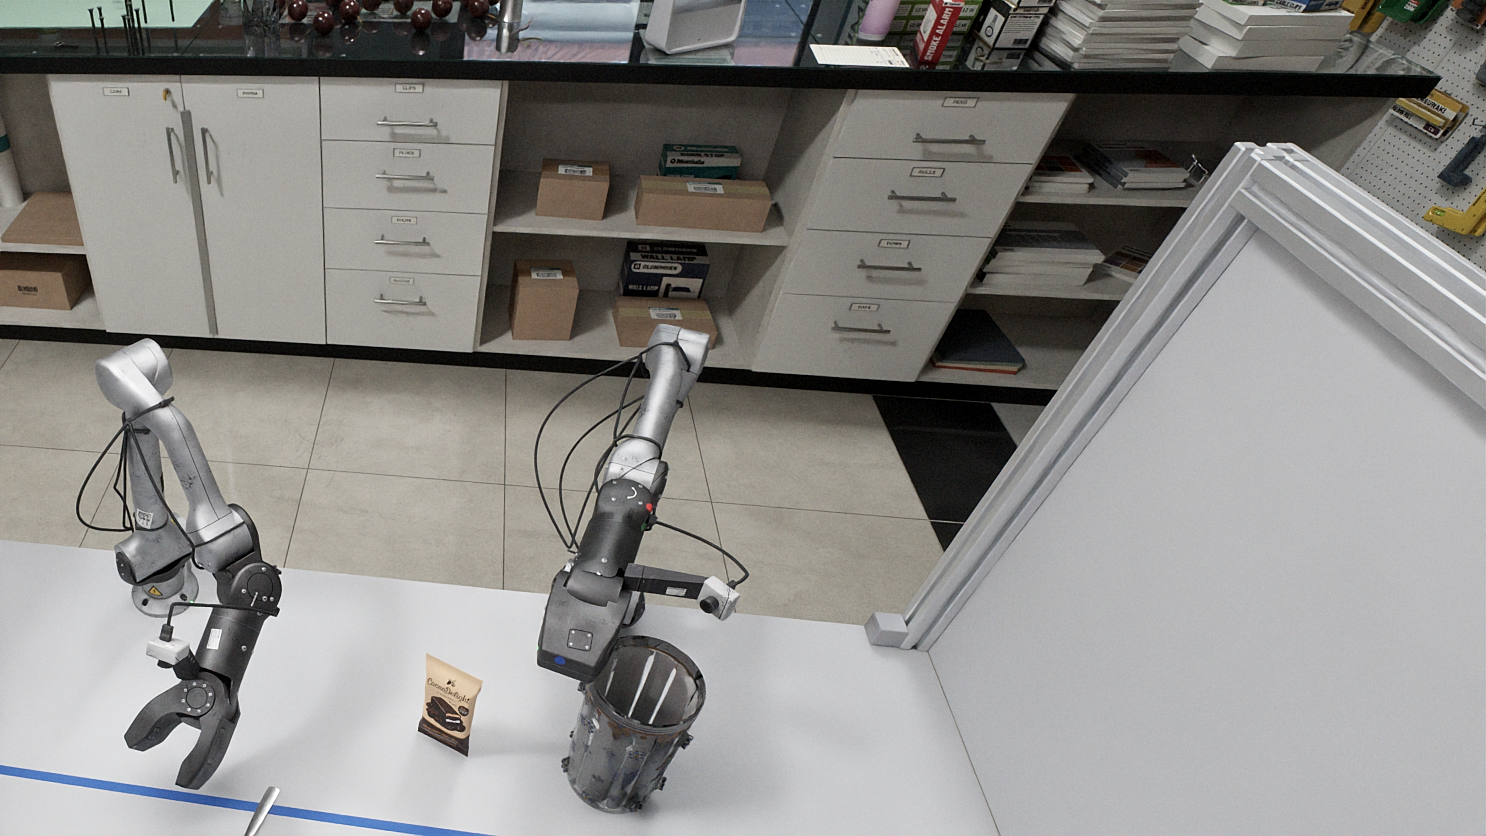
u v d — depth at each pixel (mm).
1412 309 650
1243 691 786
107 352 3249
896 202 2421
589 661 931
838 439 2766
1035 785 1035
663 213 2627
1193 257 841
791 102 2655
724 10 2291
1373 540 691
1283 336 780
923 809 1115
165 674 1307
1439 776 633
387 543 2522
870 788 1138
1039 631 1052
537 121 2841
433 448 2803
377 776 1179
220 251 2872
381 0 2627
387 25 2587
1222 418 832
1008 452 2696
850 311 2667
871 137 2316
